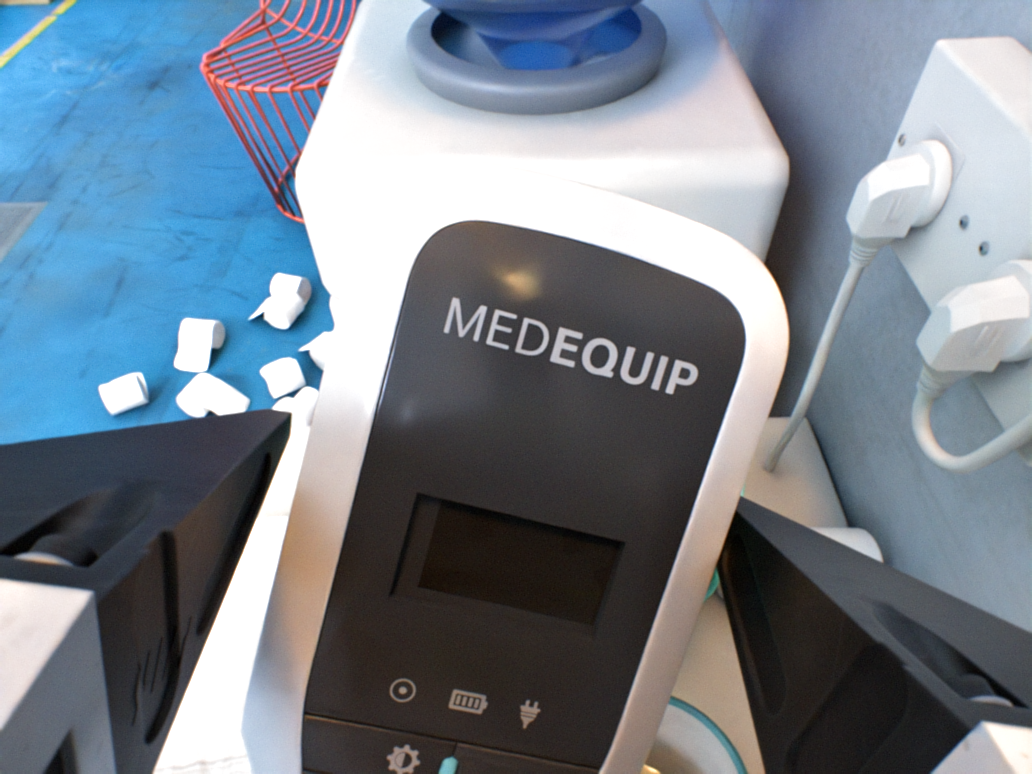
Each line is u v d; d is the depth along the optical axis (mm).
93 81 2697
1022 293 245
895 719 74
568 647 102
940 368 267
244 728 107
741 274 95
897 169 305
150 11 3176
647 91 471
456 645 100
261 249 1952
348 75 497
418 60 470
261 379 1613
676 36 530
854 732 80
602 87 445
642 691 105
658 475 98
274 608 100
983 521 337
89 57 2847
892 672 76
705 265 94
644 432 96
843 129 473
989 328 250
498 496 96
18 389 1608
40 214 2090
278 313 1680
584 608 103
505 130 439
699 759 317
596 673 103
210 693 381
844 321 476
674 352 95
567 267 91
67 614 52
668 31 537
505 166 92
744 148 419
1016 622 316
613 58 456
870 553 393
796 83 552
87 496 72
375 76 496
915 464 393
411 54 477
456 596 101
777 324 98
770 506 470
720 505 102
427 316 91
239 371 1632
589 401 95
